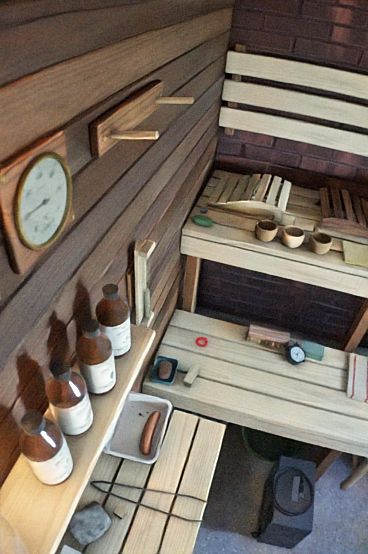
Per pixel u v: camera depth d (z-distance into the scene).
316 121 1.691
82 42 0.551
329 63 1.517
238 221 1.627
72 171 0.635
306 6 1.400
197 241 1.573
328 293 2.293
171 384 1.535
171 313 1.822
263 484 1.813
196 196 1.723
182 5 0.915
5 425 0.612
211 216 1.640
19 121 0.470
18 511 0.596
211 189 1.814
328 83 1.520
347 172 1.799
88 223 0.746
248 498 1.759
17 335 0.593
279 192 1.783
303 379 1.606
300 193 1.858
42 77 0.487
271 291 2.408
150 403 1.243
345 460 1.921
